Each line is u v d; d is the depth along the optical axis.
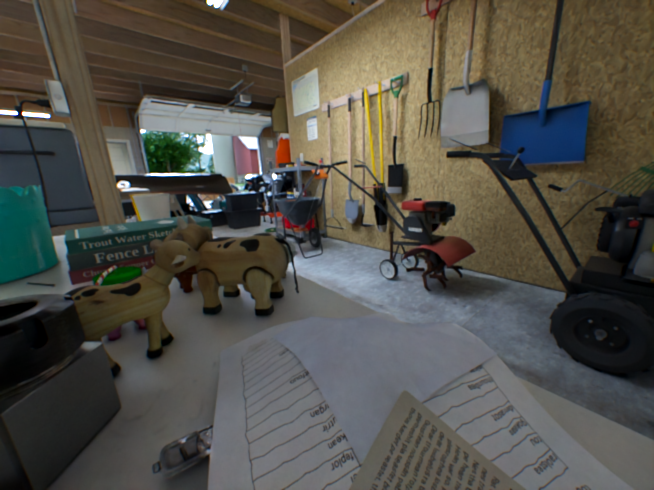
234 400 0.132
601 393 1.006
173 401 0.150
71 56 1.017
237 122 8.704
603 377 1.081
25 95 6.133
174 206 4.369
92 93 1.069
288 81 3.711
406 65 2.345
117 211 1.178
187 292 0.293
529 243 1.899
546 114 1.644
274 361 0.148
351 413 0.112
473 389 0.123
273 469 0.099
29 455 0.104
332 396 0.118
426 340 0.141
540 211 1.815
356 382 0.120
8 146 1.004
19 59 4.665
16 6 3.468
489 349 0.143
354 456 0.102
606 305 1.050
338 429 0.109
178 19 3.627
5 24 3.794
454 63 2.047
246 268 0.228
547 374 1.107
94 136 1.093
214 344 0.200
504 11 1.758
